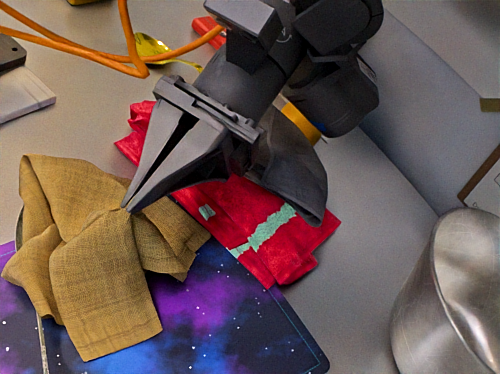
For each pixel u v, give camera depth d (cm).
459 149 55.2
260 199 50.2
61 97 58.7
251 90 41.6
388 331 50.5
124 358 45.4
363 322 50.6
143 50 64.3
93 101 59.0
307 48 42.3
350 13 35.5
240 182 50.6
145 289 45.6
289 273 48.5
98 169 49.7
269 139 54.5
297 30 38.3
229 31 38.5
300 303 50.5
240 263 51.3
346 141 62.6
